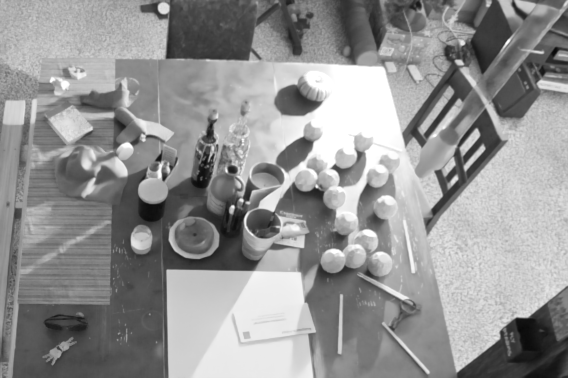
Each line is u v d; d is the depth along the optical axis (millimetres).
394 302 1891
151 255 1964
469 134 2152
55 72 2285
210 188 1949
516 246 3041
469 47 3627
